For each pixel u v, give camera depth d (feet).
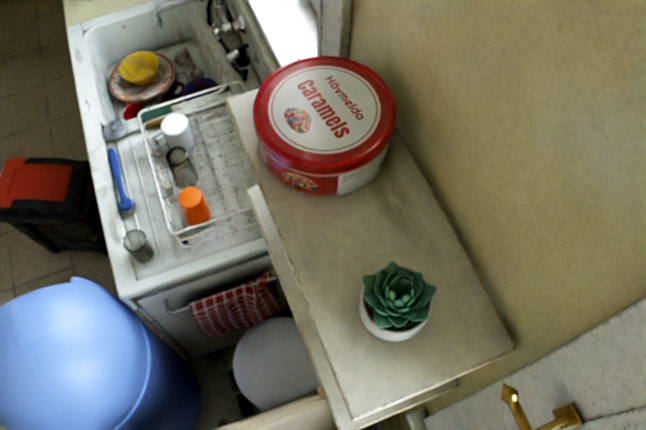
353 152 2.166
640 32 1.027
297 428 4.380
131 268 4.547
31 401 3.736
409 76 2.271
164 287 4.673
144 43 6.377
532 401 1.972
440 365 2.019
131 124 5.250
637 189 1.197
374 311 1.951
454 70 1.878
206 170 5.040
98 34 6.004
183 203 4.407
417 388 1.981
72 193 6.600
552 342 1.822
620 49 1.100
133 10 6.030
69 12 6.093
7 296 7.597
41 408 3.764
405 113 2.459
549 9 1.280
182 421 6.176
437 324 2.094
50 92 9.396
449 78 1.936
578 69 1.260
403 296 1.802
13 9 10.536
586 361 1.526
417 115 2.335
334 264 2.219
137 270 4.588
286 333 5.360
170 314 4.753
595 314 1.520
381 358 2.038
